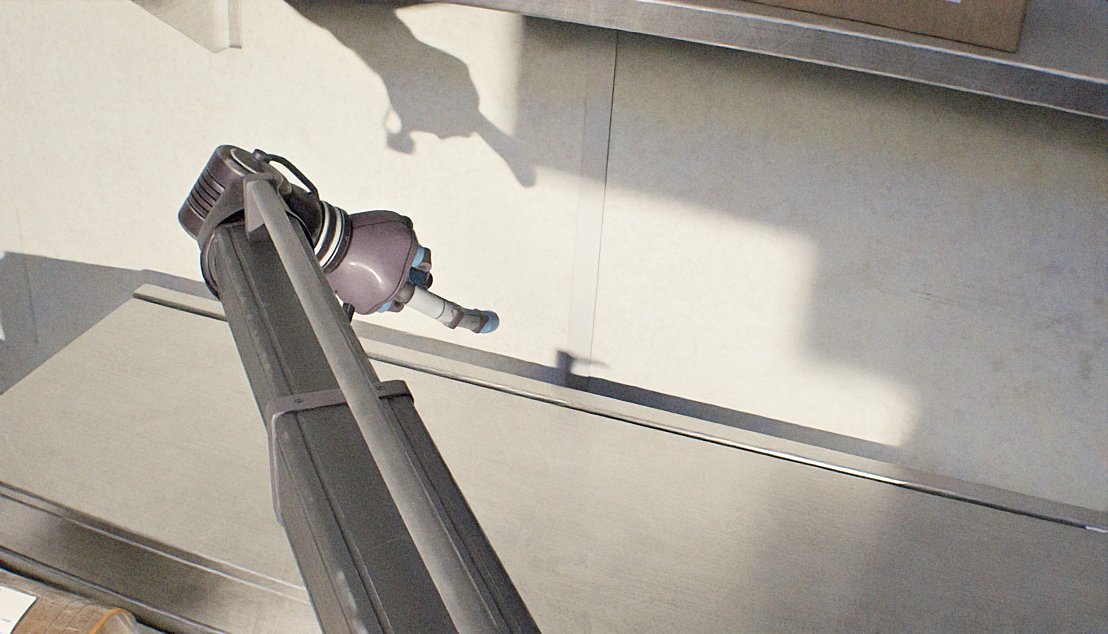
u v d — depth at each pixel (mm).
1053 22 983
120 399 1359
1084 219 1176
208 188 960
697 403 1422
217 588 1157
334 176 1459
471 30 1319
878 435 1359
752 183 1285
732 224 1312
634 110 1295
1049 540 1222
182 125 1504
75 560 1221
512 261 1425
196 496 1220
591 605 1118
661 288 1375
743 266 1329
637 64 1272
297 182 1481
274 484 691
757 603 1129
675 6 942
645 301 1388
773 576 1163
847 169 1242
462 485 1264
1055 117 1144
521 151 1361
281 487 681
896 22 913
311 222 997
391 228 1053
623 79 1284
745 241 1316
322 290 719
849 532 1226
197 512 1198
